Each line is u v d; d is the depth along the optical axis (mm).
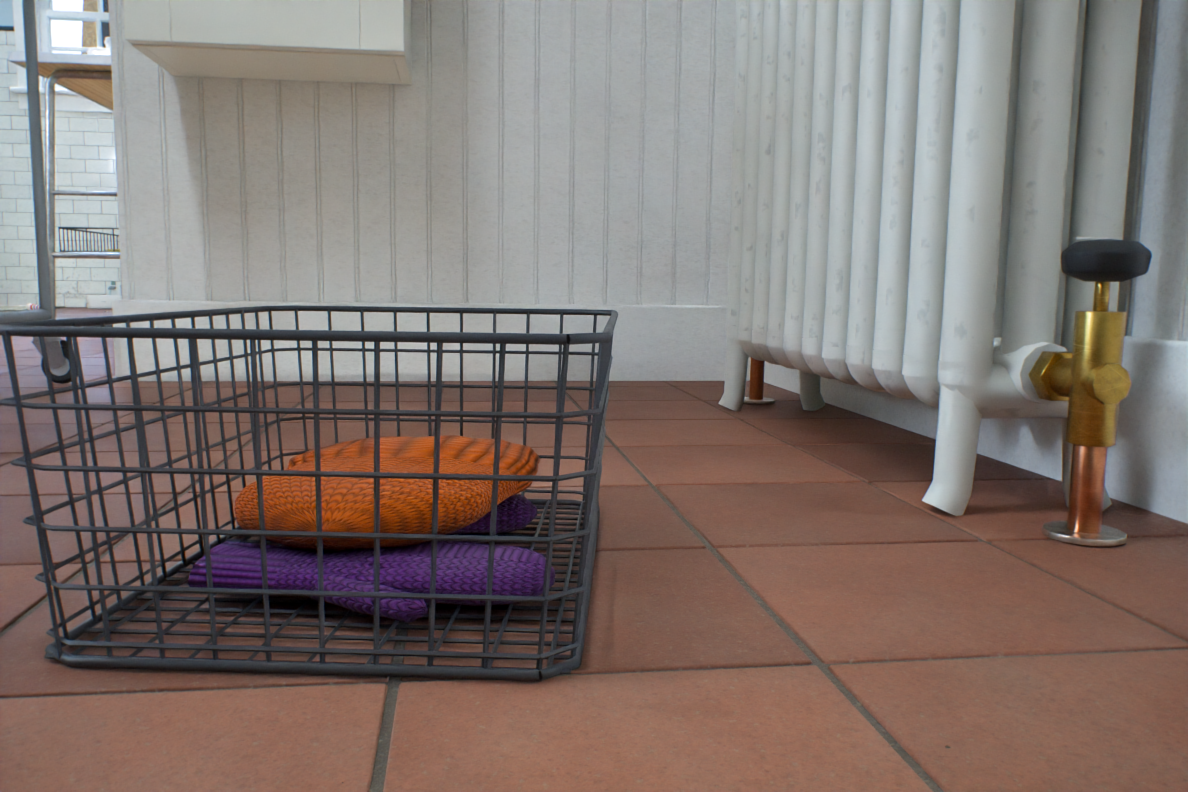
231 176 1650
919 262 799
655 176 1745
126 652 462
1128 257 644
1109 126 732
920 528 717
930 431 1148
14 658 453
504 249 1726
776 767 360
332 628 497
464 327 1718
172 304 1648
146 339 1649
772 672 448
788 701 417
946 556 644
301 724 390
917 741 382
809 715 403
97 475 500
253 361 410
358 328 1694
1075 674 450
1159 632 507
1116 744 381
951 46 770
